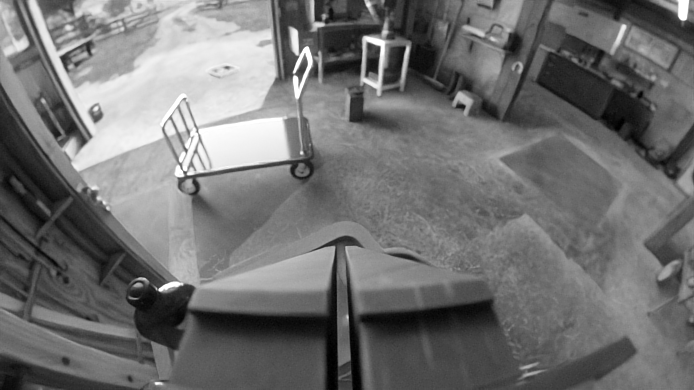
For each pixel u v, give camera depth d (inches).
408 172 84.96
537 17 76.63
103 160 86.72
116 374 19.57
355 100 98.64
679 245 49.53
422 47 138.98
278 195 75.35
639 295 50.56
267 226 67.33
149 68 181.85
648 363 35.96
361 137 98.19
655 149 107.75
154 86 145.31
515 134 109.86
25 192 16.47
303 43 114.63
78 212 25.08
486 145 100.14
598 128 133.71
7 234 13.62
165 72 166.46
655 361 35.64
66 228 23.85
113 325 28.35
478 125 111.81
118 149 92.23
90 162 85.73
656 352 37.25
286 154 70.83
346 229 20.08
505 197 78.79
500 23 93.46
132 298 7.54
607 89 124.28
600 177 91.77
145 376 24.67
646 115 113.73
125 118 113.47
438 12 120.01
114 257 32.35
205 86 137.12
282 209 71.58
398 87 136.62
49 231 20.59
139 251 38.05
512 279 57.88
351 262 2.87
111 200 70.88
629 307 48.50
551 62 157.03
